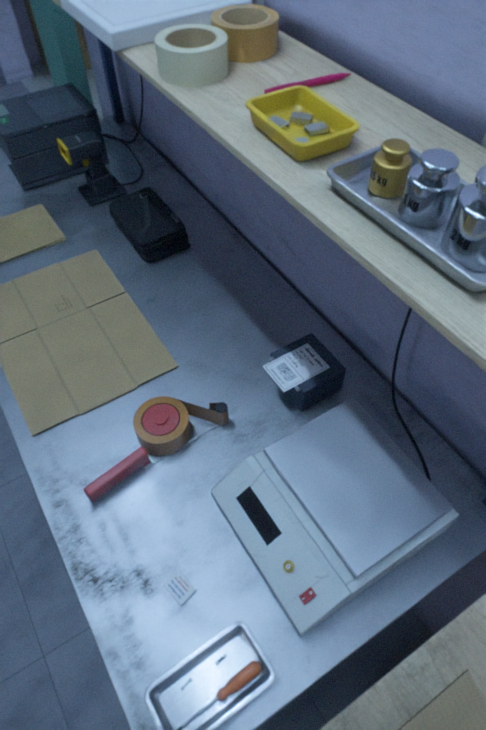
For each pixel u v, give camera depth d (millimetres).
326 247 1126
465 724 609
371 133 691
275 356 1064
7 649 1510
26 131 1446
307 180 624
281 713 1411
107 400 1081
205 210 1499
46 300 1264
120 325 1212
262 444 1022
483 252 497
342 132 635
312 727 1391
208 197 1554
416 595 847
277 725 1394
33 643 1520
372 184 593
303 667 785
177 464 996
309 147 628
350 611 833
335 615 829
